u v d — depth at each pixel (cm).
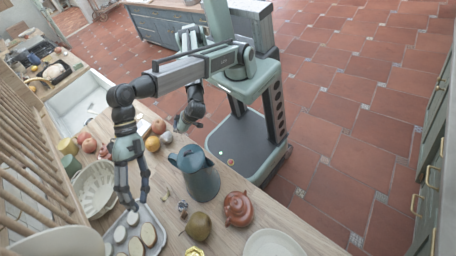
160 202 89.2
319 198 142.6
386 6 273.5
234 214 73.9
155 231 80.2
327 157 160.3
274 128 145.1
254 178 142.0
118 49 422.3
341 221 130.6
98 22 602.7
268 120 145.5
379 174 142.7
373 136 161.6
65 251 27.2
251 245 68.3
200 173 77.8
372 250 117.7
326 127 177.7
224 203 78.2
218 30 114.2
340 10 297.0
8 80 79.5
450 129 78.5
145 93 59.4
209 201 83.8
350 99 190.5
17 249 23.7
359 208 132.7
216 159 96.1
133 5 348.6
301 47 263.0
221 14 111.0
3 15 481.4
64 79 203.8
